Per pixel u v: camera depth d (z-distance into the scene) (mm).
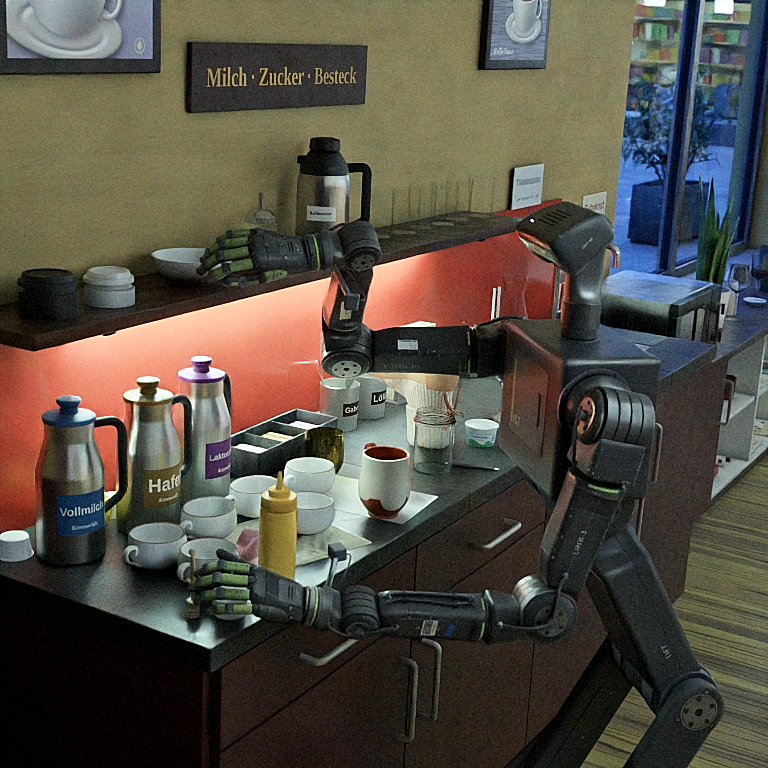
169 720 1953
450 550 2511
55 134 2165
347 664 2234
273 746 2070
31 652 2087
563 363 1998
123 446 2171
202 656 1875
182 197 2475
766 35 6327
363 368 2317
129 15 2233
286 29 2661
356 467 2652
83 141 2223
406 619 1953
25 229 2146
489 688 2815
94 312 2103
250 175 2647
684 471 3819
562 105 3922
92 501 2104
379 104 3024
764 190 6553
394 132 3105
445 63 3257
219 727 1929
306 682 2123
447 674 2607
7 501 2209
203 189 2525
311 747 2178
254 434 2691
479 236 3153
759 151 6493
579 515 1948
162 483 2227
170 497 2247
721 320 4989
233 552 1934
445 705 2627
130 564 2134
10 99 2068
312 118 2800
